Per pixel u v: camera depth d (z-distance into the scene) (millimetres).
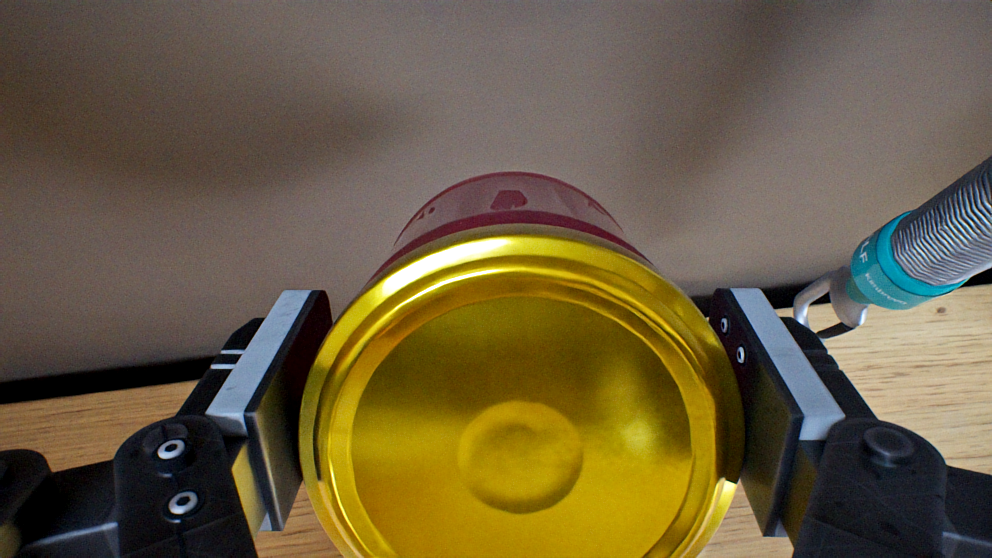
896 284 202
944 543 74
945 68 200
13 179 202
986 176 159
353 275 321
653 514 103
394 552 106
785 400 88
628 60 177
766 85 197
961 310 417
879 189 289
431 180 233
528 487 103
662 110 204
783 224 319
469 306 94
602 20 161
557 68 177
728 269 385
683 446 100
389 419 99
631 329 95
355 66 167
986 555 73
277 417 97
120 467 78
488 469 102
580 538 105
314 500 105
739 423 100
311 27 152
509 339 95
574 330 95
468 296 93
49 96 166
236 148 198
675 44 173
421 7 149
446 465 101
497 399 98
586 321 94
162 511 72
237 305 347
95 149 191
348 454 101
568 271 92
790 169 258
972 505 77
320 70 167
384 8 148
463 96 185
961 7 172
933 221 180
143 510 73
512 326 95
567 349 96
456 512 104
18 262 262
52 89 163
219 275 301
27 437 432
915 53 190
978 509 77
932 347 412
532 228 96
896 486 73
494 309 94
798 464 87
